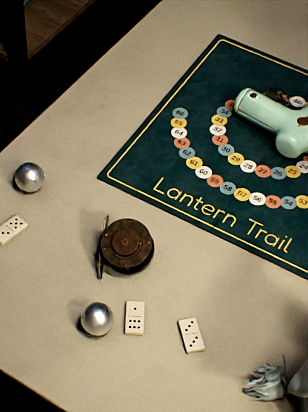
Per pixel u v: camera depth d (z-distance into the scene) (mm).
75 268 1367
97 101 1576
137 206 1442
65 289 1344
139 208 1439
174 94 1588
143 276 1363
